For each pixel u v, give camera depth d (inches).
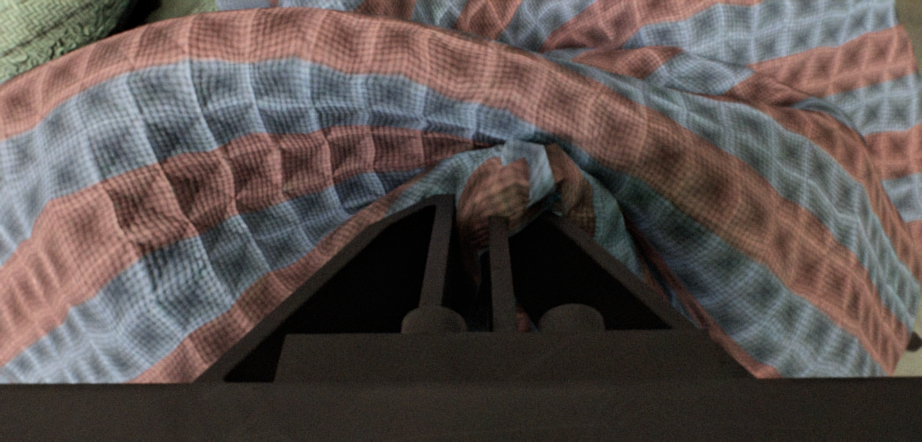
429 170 4.05
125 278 3.70
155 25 3.95
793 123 4.58
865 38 6.14
